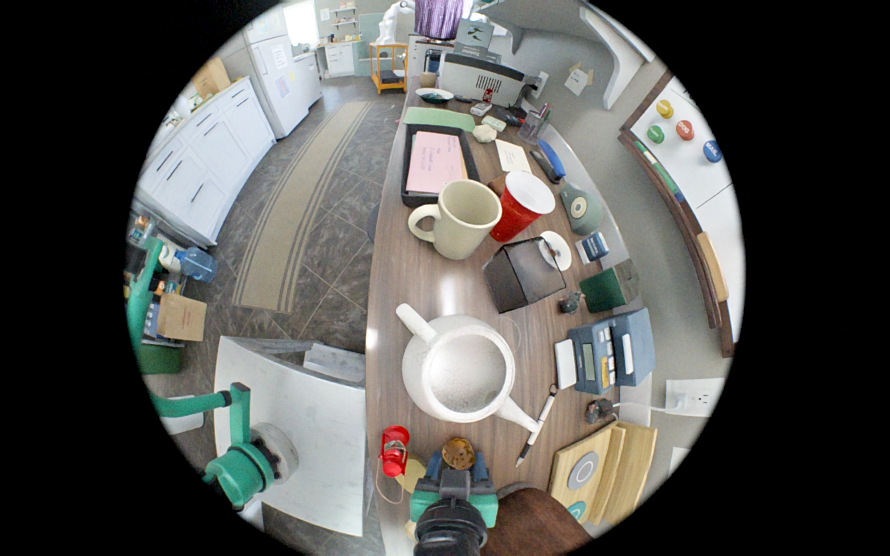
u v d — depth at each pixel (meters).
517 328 0.253
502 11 0.219
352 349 0.869
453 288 0.263
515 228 0.250
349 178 1.275
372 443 0.171
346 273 1.009
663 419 0.111
